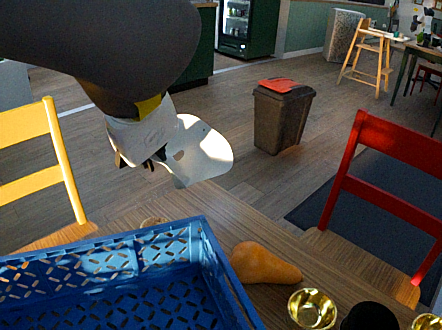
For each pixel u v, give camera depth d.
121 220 0.571
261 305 0.441
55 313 0.397
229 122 2.653
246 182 1.956
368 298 0.453
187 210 0.608
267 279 0.448
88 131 2.394
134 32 0.192
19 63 2.222
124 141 0.396
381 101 3.445
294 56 4.877
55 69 0.186
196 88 3.309
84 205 1.676
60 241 0.877
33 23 0.147
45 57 0.171
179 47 0.238
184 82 3.130
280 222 1.671
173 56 0.239
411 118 3.096
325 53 4.923
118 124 0.381
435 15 7.943
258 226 0.583
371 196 0.856
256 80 3.665
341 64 4.766
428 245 1.545
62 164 0.834
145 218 0.581
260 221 0.594
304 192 1.904
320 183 1.993
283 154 2.267
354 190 0.887
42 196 1.706
